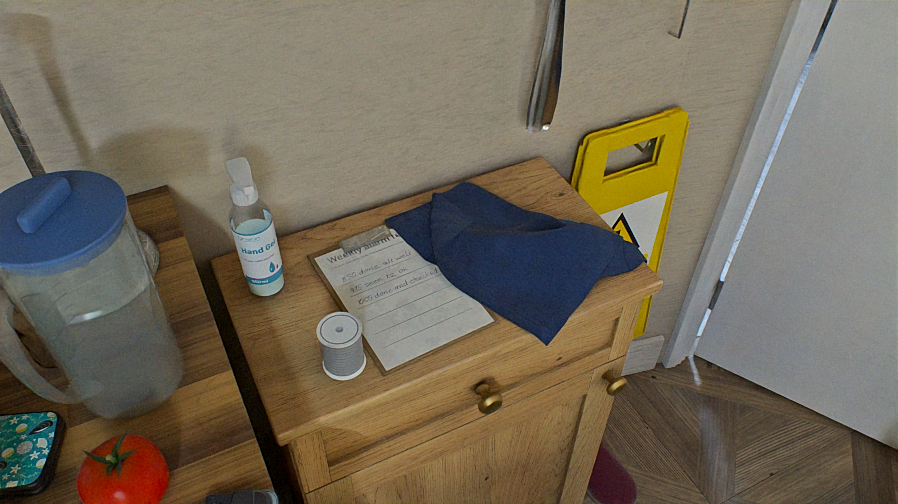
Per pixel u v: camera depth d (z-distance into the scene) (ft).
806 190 4.530
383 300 2.956
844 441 5.425
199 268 3.229
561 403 3.472
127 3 2.374
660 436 5.439
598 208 4.068
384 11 2.819
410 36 2.946
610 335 3.305
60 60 2.393
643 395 5.699
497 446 3.516
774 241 4.880
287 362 2.744
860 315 4.844
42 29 2.308
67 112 2.514
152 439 2.063
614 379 3.412
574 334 3.092
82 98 2.507
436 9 2.920
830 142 4.264
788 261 4.911
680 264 5.065
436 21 2.957
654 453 5.337
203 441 2.060
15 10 2.239
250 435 2.075
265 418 4.162
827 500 5.089
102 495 1.777
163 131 2.724
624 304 3.038
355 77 2.953
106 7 2.353
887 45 3.788
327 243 3.209
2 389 2.178
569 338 3.148
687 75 3.893
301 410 2.594
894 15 3.689
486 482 3.731
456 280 3.028
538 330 2.860
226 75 2.692
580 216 3.354
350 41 2.836
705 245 4.965
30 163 2.158
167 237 2.657
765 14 3.749
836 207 4.484
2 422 2.021
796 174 4.504
